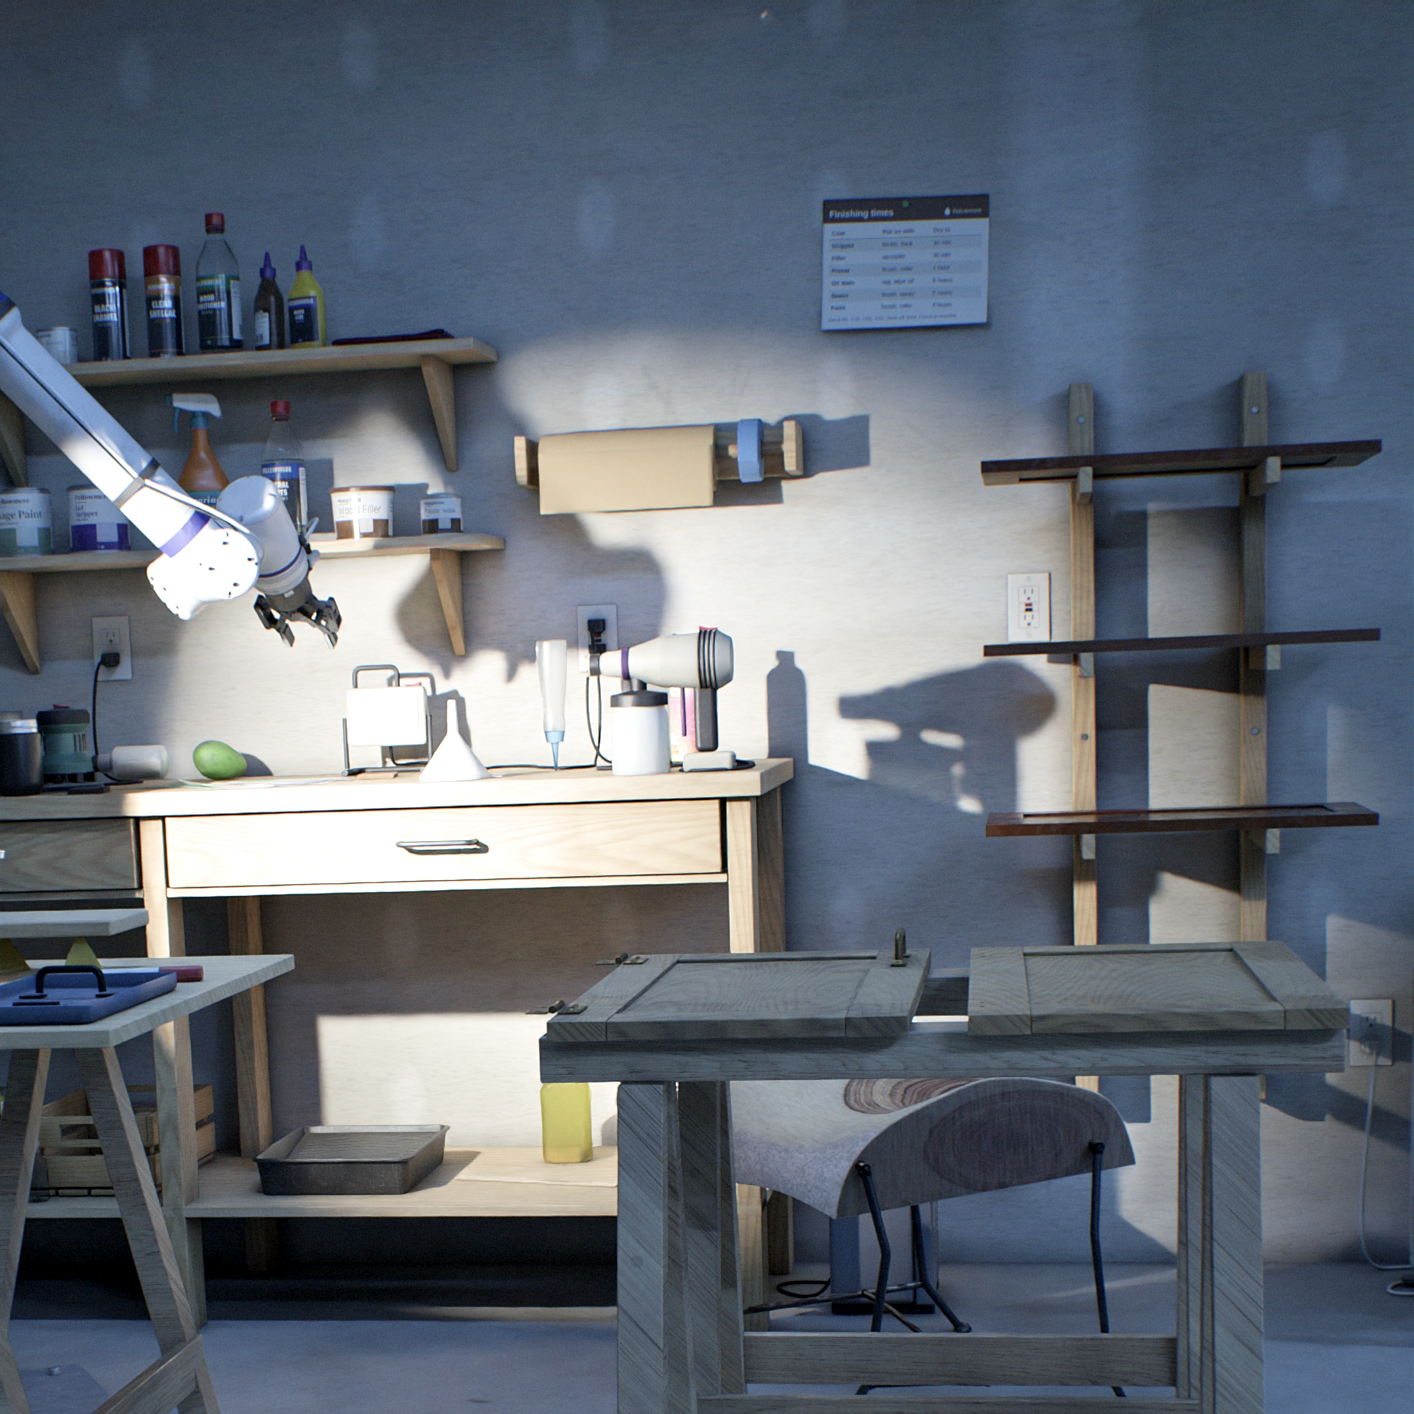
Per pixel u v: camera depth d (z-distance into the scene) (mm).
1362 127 4542
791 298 4752
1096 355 4674
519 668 4938
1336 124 4548
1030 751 4797
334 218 4874
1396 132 4533
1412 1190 4664
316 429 4938
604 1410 4068
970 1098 3789
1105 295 4656
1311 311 4600
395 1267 5115
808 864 4898
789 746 4872
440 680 4968
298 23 4833
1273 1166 4831
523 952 5018
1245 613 4610
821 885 4900
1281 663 4697
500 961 5029
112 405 5000
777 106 4706
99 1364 4473
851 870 4886
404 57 4808
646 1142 2635
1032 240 4664
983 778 4818
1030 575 4745
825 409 4770
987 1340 3267
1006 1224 4933
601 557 4881
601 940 4988
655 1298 2622
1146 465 4284
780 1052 2626
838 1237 4562
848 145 4695
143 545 5030
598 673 4402
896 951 2984
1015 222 4665
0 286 5004
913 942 4885
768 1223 4911
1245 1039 2544
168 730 5076
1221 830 4758
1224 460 4243
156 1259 3401
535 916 5004
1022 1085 3809
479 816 4405
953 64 4643
